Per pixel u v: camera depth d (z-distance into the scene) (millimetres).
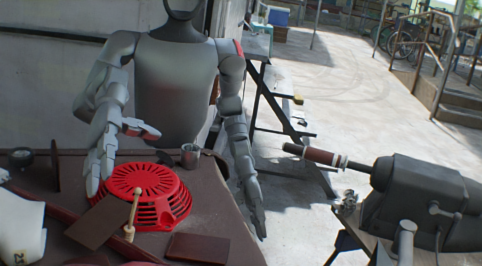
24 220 575
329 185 2545
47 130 1531
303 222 2294
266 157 2977
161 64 959
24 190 701
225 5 1208
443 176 886
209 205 818
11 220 565
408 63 7526
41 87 1459
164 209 728
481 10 7719
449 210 864
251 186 1074
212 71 1005
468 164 3421
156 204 723
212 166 968
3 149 866
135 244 675
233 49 1024
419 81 5182
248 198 1063
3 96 1488
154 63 957
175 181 789
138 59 959
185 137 1062
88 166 649
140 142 1514
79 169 860
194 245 680
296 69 5520
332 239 2180
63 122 1510
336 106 4316
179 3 1298
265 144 3177
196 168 948
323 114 4017
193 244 682
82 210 733
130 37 957
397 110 4556
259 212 1044
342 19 10648
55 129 1525
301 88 4723
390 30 7955
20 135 1552
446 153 3581
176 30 974
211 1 1200
